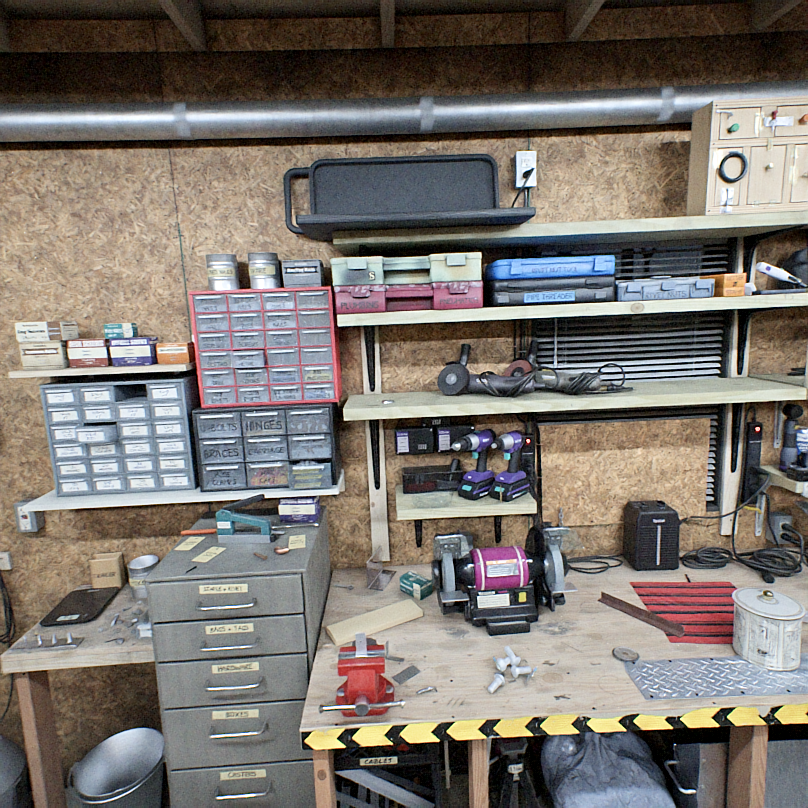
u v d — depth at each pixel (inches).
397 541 82.62
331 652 62.95
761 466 81.97
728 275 65.78
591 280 65.09
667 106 68.85
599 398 67.62
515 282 65.12
